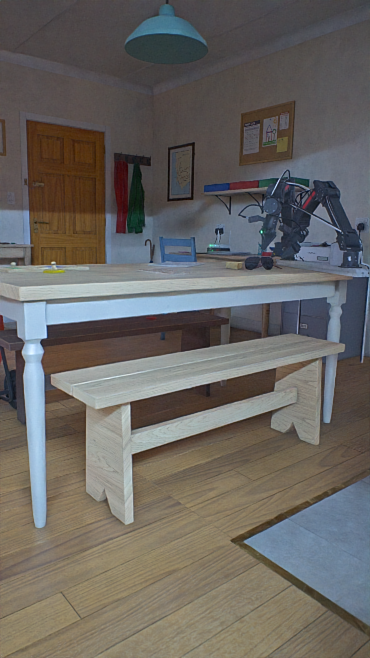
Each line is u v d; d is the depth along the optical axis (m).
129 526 1.540
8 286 1.389
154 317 2.709
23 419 2.333
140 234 5.889
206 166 5.113
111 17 3.819
